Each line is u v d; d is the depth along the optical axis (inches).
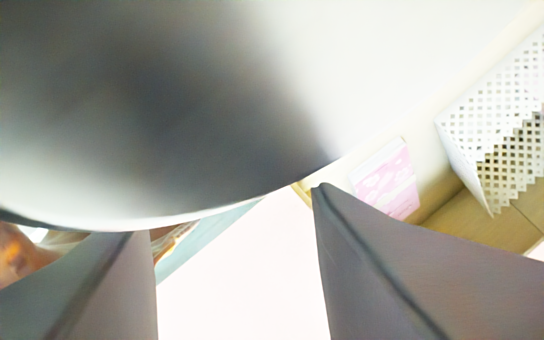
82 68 2.78
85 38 2.71
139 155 3.18
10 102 2.70
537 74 63.28
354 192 60.80
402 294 3.33
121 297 4.28
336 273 4.55
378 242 3.96
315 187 5.31
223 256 56.07
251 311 54.19
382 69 3.70
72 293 3.71
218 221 12.87
